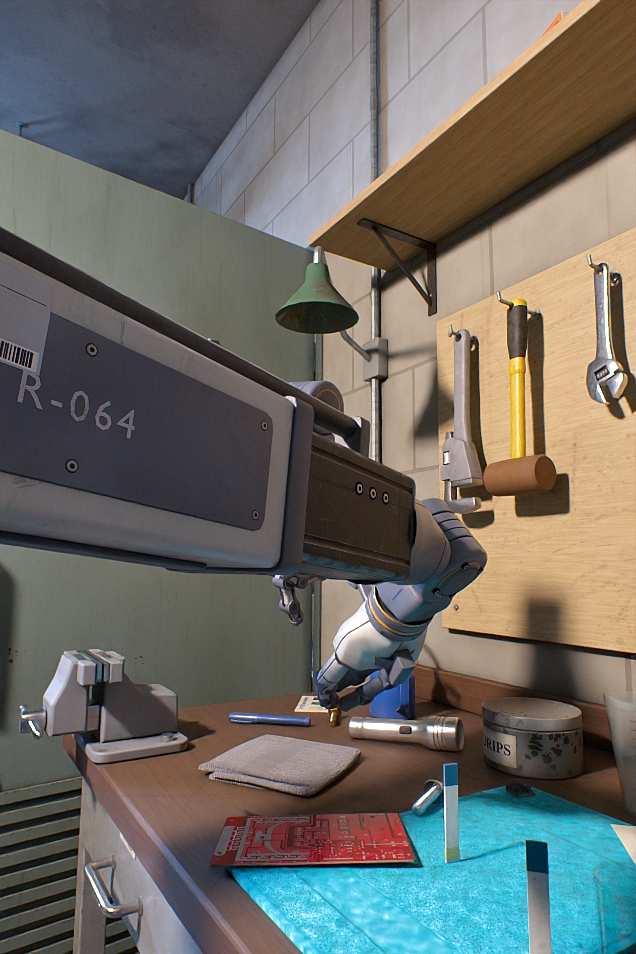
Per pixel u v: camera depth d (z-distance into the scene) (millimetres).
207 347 308
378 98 1509
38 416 197
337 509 341
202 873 516
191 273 1464
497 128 941
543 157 1008
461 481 1064
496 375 1086
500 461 973
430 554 436
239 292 1543
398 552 391
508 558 1032
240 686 1434
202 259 1487
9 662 1146
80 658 850
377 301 1423
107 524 216
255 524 274
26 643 1167
